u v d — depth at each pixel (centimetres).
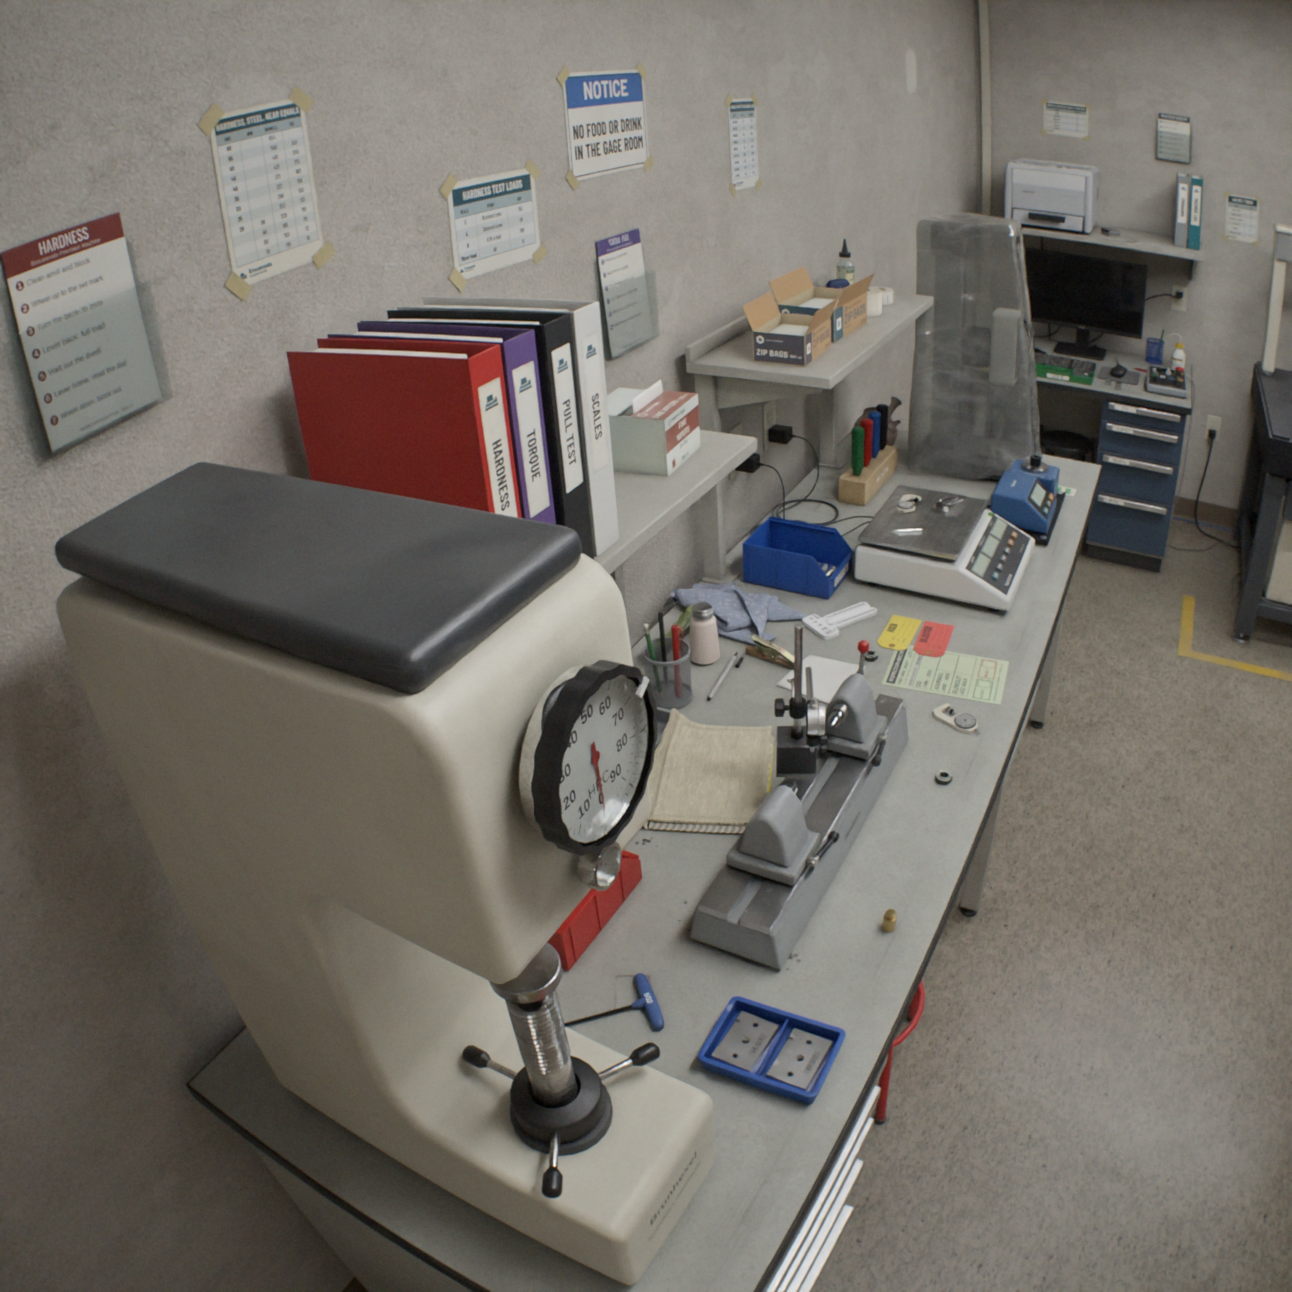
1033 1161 169.9
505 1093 88.8
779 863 122.1
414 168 115.5
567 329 101.7
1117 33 322.0
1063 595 193.7
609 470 115.1
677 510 129.2
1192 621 337.1
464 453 94.7
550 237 144.0
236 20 85.0
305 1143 99.1
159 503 71.2
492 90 123.8
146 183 82.7
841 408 277.0
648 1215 80.3
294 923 72.2
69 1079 92.1
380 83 106.0
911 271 317.1
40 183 72.1
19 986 85.5
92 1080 95.2
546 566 58.6
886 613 192.1
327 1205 108.5
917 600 195.5
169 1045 106.3
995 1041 198.1
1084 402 404.7
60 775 88.8
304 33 93.5
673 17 158.0
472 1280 84.7
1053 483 222.3
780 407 236.8
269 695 56.1
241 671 56.6
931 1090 189.4
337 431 102.2
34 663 84.2
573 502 109.8
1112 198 360.8
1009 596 186.4
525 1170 81.5
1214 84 311.4
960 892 238.7
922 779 149.4
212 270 93.4
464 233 126.9
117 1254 98.5
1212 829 244.9
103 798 94.3
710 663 181.3
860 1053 107.7
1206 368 374.0
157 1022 104.3
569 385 104.2
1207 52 305.7
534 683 56.1
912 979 116.5
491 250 132.7
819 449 267.0
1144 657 320.1
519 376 96.2
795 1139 98.4
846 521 228.0
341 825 59.2
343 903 65.0
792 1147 97.5
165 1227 106.6
